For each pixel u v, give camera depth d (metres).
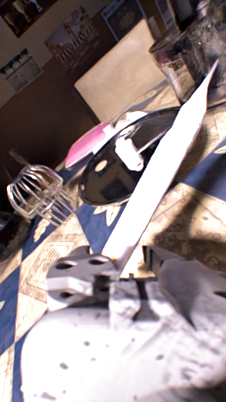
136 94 0.641
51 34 0.725
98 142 0.500
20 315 0.269
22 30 0.695
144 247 0.121
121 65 0.590
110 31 0.775
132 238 0.099
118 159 0.295
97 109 0.693
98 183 0.284
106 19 0.752
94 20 0.744
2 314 0.299
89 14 0.731
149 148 0.257
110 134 0.471
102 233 0.274
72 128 0.902
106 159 0.326
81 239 0.297
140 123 0.334
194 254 0.171
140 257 0.206
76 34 0.746
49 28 0.715
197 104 0.092
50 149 0.916
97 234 0.280
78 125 0.904
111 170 0.286
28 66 0.747
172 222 0.209
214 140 0.253
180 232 0.195
